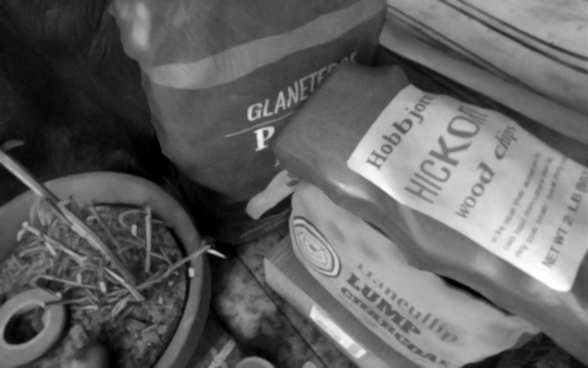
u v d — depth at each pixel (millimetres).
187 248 390
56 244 292
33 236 406
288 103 380
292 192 549
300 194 374
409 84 290
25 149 617
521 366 435
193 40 290
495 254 219
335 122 271
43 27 356
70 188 407
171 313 360
